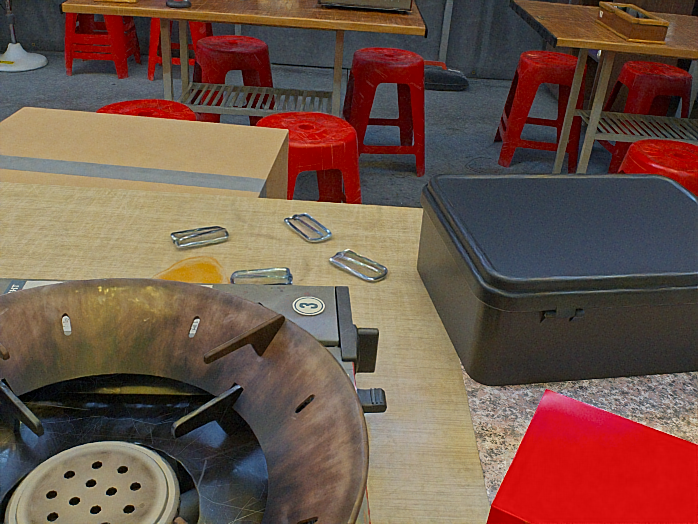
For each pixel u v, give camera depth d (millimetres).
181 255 743
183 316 426
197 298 429
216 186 1222
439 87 3984
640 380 611
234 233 794
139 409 424
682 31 2233
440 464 510
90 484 353
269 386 391
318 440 348
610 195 702
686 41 2086
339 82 2206
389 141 3221
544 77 2862
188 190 1202
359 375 592
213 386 406
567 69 2840
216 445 403
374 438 528
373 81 2683
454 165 3021
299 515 313
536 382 596
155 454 373
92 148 1337
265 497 373
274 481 348
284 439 364
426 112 3641
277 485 344
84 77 3769
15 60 3810
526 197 682
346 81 4047
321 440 346
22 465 378
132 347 419
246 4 2053
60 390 432
